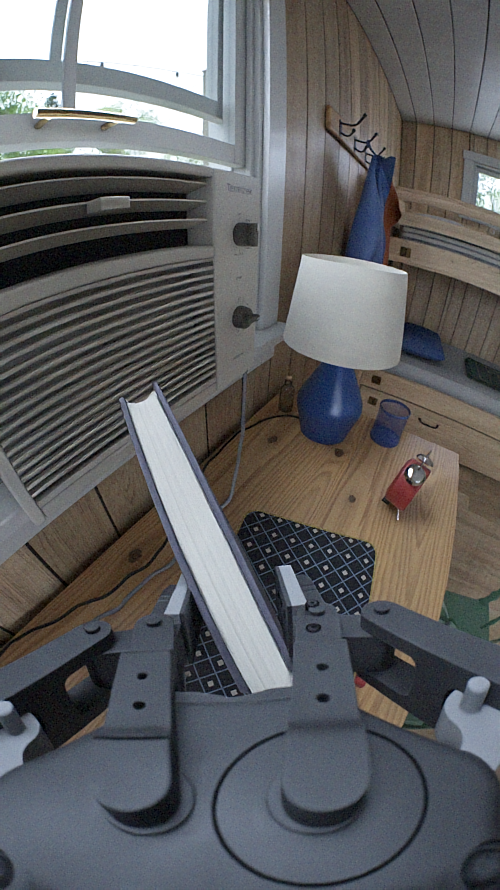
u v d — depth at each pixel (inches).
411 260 48.22
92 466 11.65
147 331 11.37
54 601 15.84
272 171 17.18
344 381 24.12
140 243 10.66
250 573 4.08
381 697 11.50
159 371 12.93
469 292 67.97
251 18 6.30
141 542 19.86
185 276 13.50
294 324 21.32
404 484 19.08
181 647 3.18
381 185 28.18
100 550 19.87
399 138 47.48
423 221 41.69
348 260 22.16
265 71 10.60
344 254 36.58
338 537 20.07
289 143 17.64
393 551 18.97
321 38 10.60
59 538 16.13
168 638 2.77
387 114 33.82
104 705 2.42
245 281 15.26
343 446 27.78
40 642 13.55
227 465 25.83
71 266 8.75
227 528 4.44
